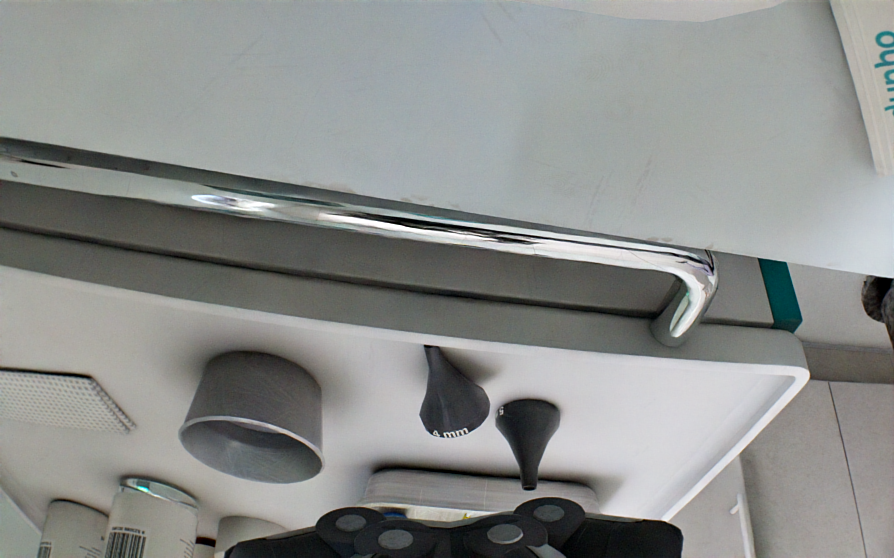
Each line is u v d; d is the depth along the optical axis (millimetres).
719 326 293
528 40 177
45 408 341
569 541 152
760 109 191
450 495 361
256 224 283
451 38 177
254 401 277
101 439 373
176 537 391
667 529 151
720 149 201
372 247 287
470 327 271
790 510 1381
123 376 318
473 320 273
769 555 1303
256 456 317
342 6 170
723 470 1375
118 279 253
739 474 1375
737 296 305
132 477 410
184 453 376
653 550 145
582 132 198
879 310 1660
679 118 194
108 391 330
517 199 215
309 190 230
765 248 231
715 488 1345
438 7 171
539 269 295
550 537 151
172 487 416
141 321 285
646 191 213
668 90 187
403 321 267
